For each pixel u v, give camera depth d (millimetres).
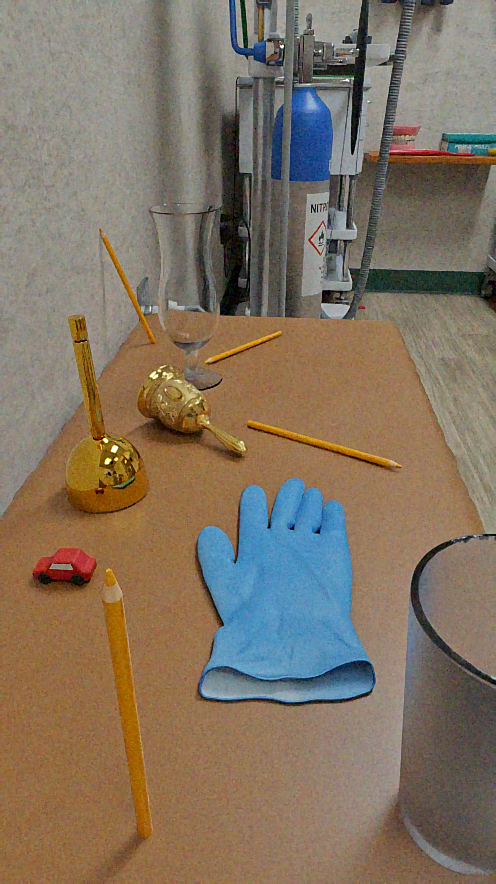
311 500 547
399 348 932
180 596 457
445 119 2577
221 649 400
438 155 2450
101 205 862
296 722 368
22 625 433
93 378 522
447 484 604
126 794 330
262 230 1346
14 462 620
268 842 311
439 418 1777
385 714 373
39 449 682
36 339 660
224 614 432
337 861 303
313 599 438
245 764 345
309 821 319
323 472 609
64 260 731
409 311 2664
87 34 775
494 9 2385
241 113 2115
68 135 726
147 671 398
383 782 337
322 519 529
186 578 474
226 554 482
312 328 1001
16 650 413
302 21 2448
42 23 639
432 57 2475
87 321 825
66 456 642
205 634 425
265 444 655
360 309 2682
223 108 2206
